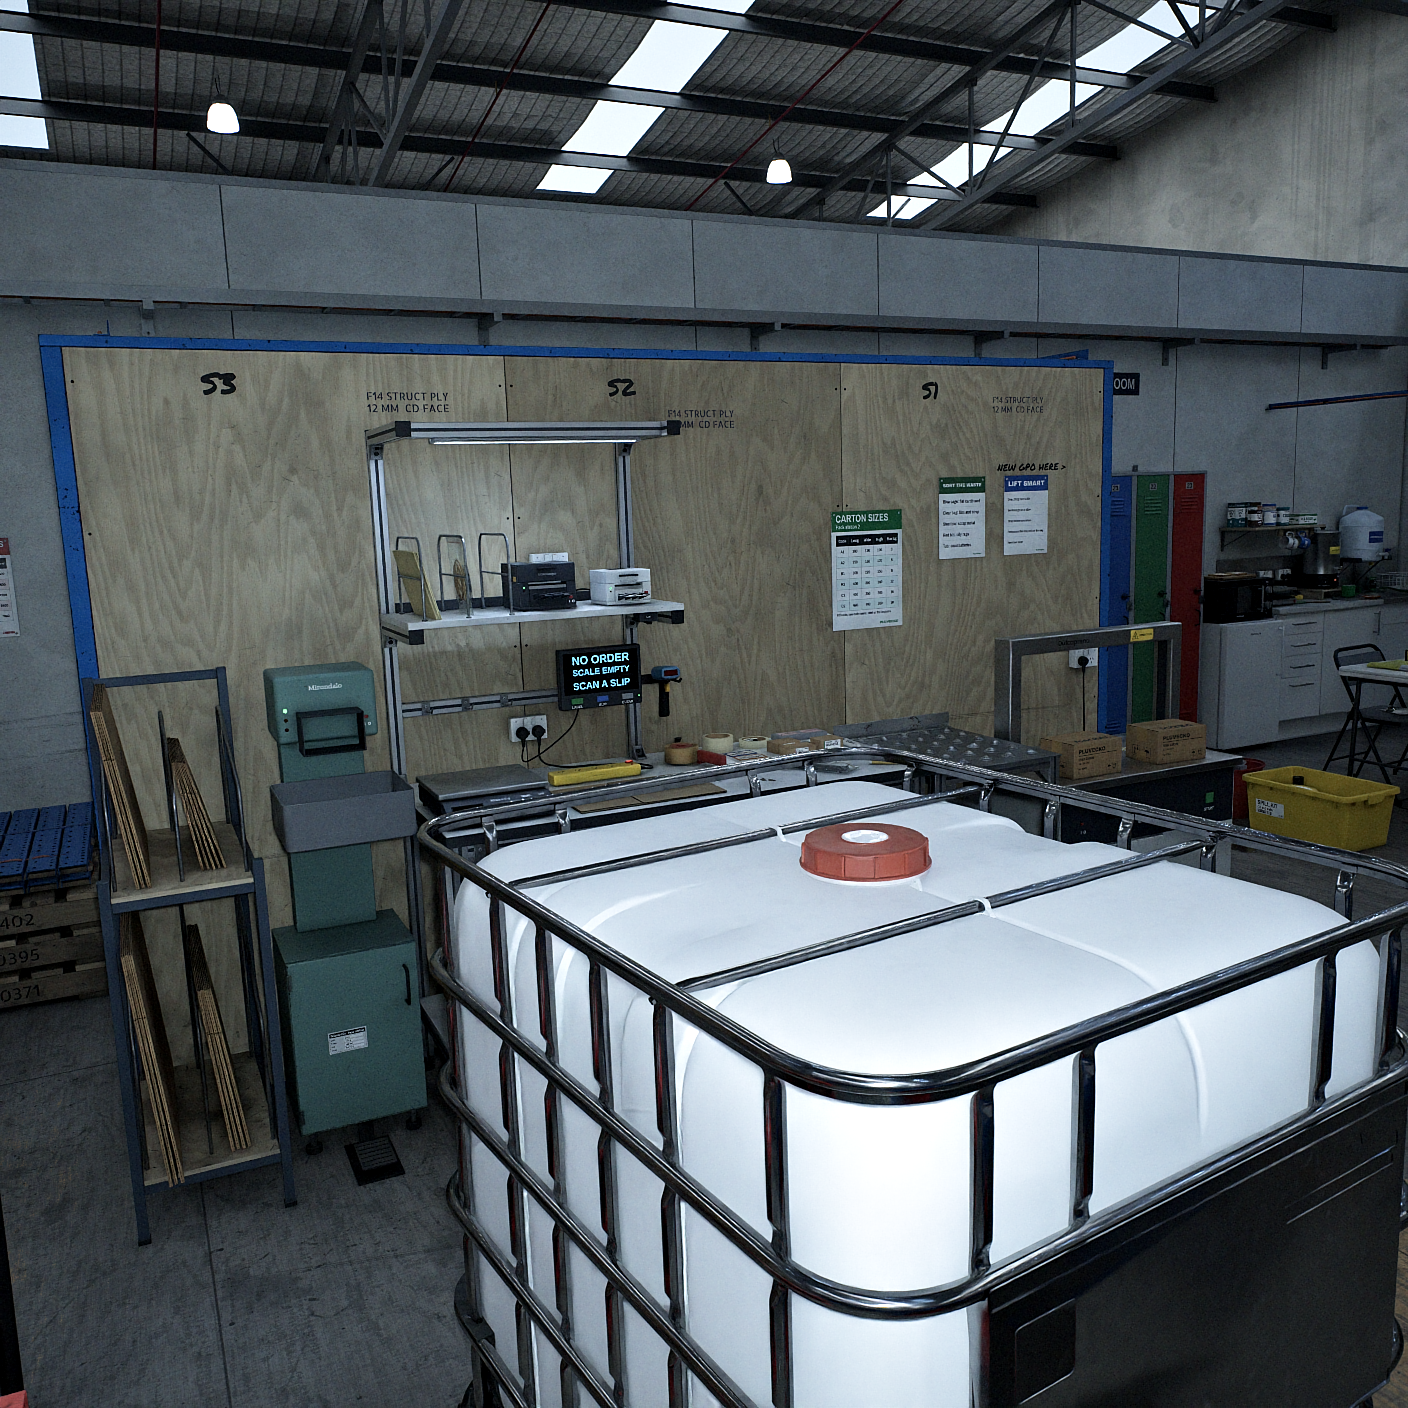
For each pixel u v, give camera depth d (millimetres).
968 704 4657
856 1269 1187
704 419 4027
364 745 3183
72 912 4380
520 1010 1794
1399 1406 2274
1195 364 7985
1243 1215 1384
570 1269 1738
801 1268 1195
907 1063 1234
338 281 5633
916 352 7043
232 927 3585
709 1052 1377
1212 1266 1363
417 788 3614
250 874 2939
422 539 3677
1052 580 4756
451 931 1982
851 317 6551
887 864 1754
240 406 3410
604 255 6164
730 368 4043
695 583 4091
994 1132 1163
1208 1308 1368
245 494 3445
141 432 3311
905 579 4456
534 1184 1747
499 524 3774
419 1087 3373
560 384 3800
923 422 4401
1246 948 1513
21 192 5052
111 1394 2421
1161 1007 1254
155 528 3357
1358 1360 1570
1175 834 4274
